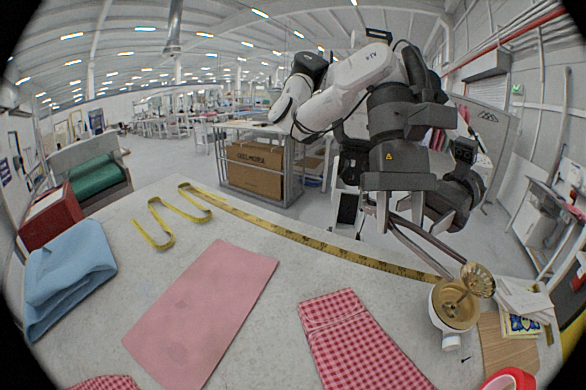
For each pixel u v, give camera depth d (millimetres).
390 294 307
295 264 384
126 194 1332
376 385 148
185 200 583
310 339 229
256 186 2259
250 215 535
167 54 5519
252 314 269
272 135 2781
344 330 242
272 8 7967
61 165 713
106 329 143
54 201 352
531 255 916
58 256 185
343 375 170
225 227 478
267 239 450
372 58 222
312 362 197
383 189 223
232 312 263
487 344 140
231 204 583
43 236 254
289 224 510
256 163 2133
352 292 311
